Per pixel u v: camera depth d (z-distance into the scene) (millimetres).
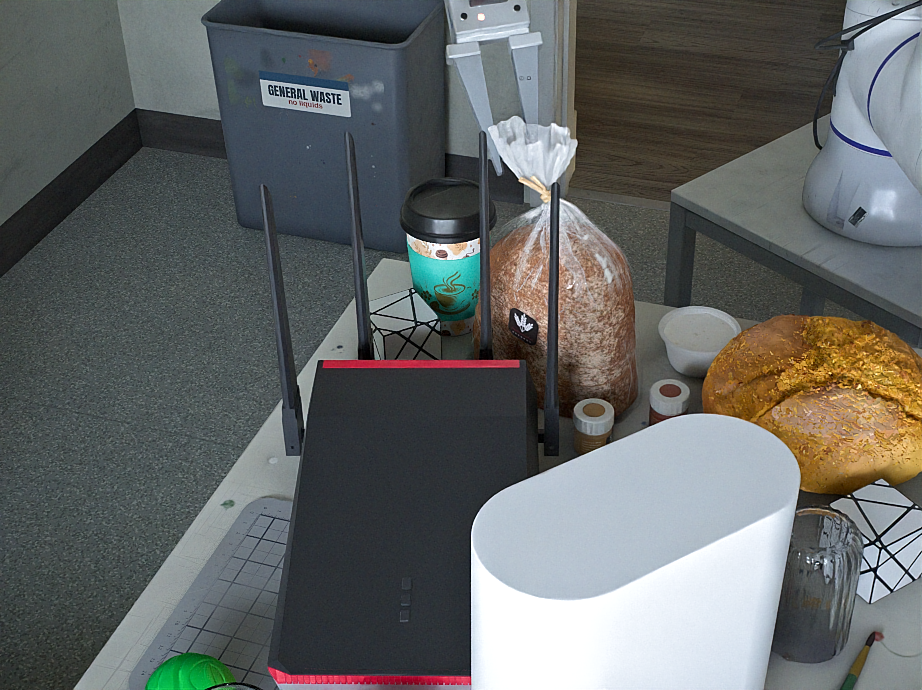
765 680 1021
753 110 3689
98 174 3453
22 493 2562
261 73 3014
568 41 3123
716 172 1851
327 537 1048
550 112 3173
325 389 1151
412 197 1322
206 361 2870
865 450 1121
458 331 1366
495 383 1152
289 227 3233
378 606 1007
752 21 4139
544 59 3102
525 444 1100
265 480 1209
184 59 3435
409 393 1145
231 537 1149
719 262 3115
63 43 3228
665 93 3780
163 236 3261
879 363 1165
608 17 4188
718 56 3955
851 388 1136
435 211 1300
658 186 3387
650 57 3961
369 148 3034
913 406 1144
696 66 3907
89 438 2683
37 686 2201
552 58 3098
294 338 2926
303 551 1040
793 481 837
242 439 2669
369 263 3147
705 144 3548
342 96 2979
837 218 1731
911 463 1132
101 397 2783
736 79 3837
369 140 3022
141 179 3478
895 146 1523
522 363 1171
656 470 845
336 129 3034
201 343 2920
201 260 3175
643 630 802
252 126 3103
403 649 983
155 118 3561
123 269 3153
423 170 3138
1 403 2776
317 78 2974
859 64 1610
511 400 1134
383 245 3173
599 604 767
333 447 1104
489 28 1234
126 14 3418
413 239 1314
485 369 1166
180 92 3495
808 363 1170
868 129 1648
